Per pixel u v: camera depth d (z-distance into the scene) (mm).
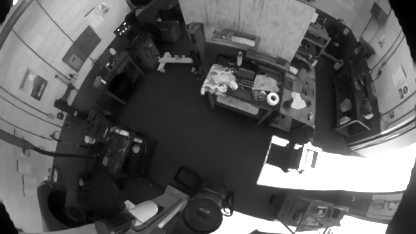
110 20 2044
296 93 1545
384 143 655
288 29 1015
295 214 1235
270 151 2145
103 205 2171
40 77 1060
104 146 2517
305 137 1895
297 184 1821
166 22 3184
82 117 2160
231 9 1123
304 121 1423
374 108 995
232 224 1787
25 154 806
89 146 2636
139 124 2745
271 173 2006
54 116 1528
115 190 2287
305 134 1937
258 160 2131
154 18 3216
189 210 1140
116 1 1880
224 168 2185
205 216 1117
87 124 2159
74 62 1678
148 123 2716
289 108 1520
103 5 1663
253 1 926
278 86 1597
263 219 1719
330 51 2415
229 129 2411
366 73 1246
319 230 813
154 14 3132
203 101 2688
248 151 2218
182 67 3091
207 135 2438
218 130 2438
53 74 1334
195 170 2249
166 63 3233
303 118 1439
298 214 1176
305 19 794
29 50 625
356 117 1191
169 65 3188
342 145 1800
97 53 2157
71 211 831
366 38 987
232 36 1259
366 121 1079
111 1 1771
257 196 1908
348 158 1647
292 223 1229
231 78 1708
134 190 2249
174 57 3264
